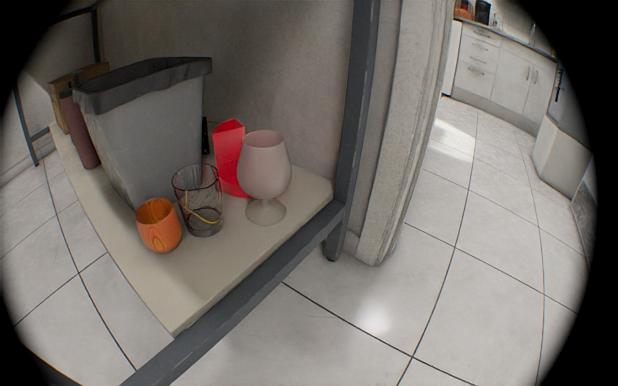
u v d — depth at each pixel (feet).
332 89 1.729
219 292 1.250
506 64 5.568
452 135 4.830
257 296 1.337
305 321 1.864
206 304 1.197
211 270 1.344
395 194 1.791
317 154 2.100
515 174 3.815
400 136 1.563
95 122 1.181
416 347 1.657
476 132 5.235
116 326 1.652
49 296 1.689
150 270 1.306
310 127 2.009
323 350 1.683
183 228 1.570
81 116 1.757
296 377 1.522
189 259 1.389
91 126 1.330
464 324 1.756
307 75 1.784
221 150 1.781
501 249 2.392
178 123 1.459
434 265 2.268
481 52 5.957
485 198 3.144
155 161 1.451
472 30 5.735
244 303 1.270
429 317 1.849
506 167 3.988
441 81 1.391
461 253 2.373
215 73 2.327
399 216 2.073
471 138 4.864
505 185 3.468
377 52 1.398
